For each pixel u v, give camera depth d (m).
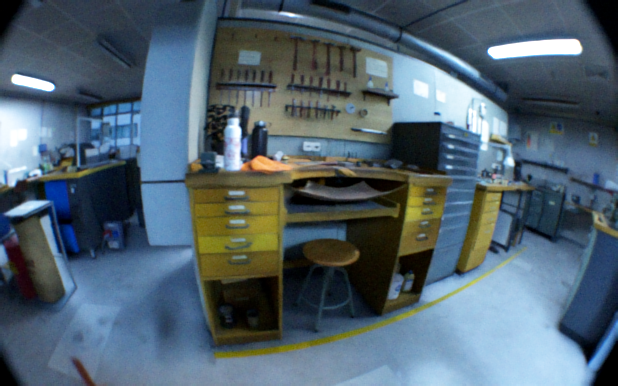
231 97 1.382
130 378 0.643
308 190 1.166
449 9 1.255
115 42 1.708
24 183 1.535
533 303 1.126
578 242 1.885
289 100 1.505
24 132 1.752
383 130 1.786
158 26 0.776
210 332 1.105
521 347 0.764
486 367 0.750
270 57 1.387
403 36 1.624
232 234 0.941
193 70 0.799
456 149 1.410
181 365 0.854
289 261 1.750
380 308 1.400
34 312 0.595
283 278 1.844
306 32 1.427
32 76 1.192
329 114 1.616
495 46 1.471
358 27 1.551
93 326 0.851
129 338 0.903
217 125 1.136
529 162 3.166
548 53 0.998
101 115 4.514
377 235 1.474
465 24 1.385
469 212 1.668
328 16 1.434
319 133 1.629
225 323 1.098
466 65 1.917
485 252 1.844
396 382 0.836
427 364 0.915
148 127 0.910
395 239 1.292
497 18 1.037
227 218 0.919
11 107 1.147
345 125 1.675
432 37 1.890
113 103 4.432
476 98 1.961
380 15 1.713
